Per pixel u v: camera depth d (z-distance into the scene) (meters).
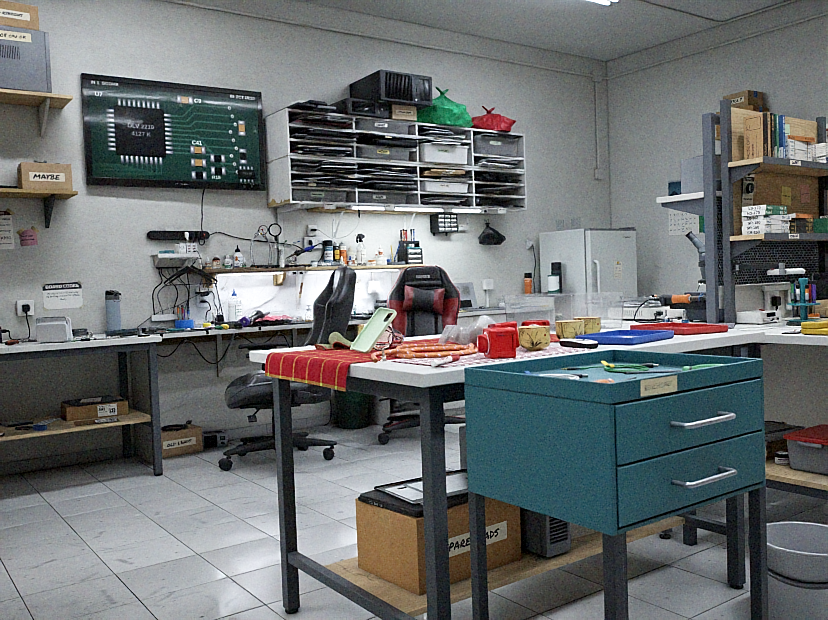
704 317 3.197
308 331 5.403
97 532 3.240
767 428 2.794
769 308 3.152
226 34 5.062
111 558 2.918
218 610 2.411
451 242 6.159
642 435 1.331
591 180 7.094
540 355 1.897
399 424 4.824
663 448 1.364
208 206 5.003
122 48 4.683
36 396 4.427
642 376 1.584
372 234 5.729
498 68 6.428
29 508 3.644
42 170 4.230
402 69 5.870
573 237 6.307
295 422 5.367
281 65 5.291
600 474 1.308
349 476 4.020
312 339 4.625
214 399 5.039
